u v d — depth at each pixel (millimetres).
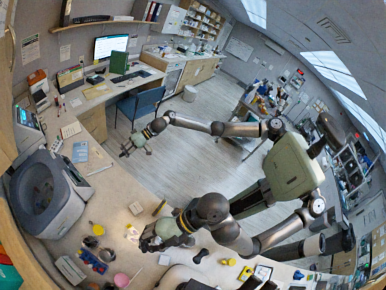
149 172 1691
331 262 1199
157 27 1611
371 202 1097
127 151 623
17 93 513
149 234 284
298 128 5044
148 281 361
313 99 4011
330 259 1281
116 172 644
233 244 283
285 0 743
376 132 933
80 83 1149
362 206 1421
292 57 3851
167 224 292
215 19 2564
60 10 427
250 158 2548
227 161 2281
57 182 320
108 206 524
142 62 1982
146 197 626
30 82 505
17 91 504
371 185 1350
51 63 770
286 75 4428
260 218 1756
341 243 963
